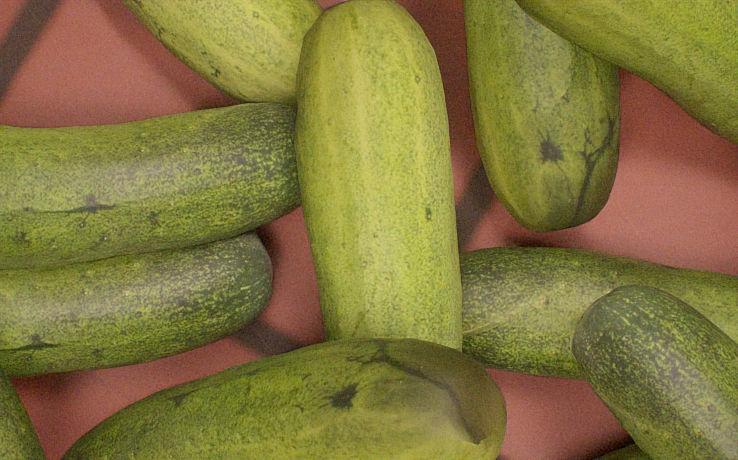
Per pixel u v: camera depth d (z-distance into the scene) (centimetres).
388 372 44.3
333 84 49.4
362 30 49.3
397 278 49.7
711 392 48.0
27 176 50.0
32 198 50.0
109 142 51.0
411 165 49.3
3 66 57.1
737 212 56.7
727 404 48.0
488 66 52.6
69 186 50.3
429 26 57.2
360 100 49.1
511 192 53.8
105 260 53.0
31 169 50.1
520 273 52.9
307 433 45.2
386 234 49.5
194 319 53.0
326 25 49.9
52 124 56.9
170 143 51.1
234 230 52.4
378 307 49.8
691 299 52.6
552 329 52.6
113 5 57.3
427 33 57.2
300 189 51.3
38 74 57.1
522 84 52.1
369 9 49.7
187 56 53.8
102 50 57.2
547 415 56.1
